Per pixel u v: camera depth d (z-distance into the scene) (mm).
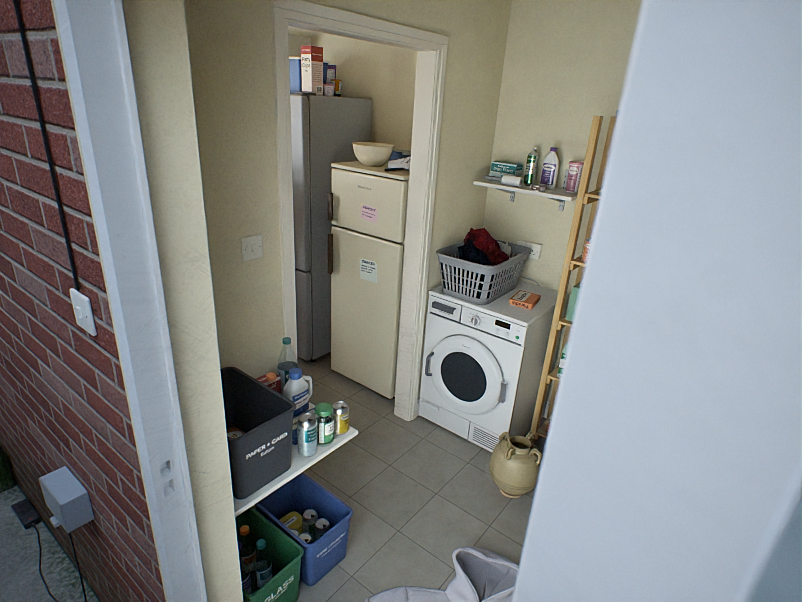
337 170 2842
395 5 1919
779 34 171
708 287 206
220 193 1560
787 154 176
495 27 2508
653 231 219
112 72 807
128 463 1160
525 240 2871
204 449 1244
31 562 1964
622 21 2274
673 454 232
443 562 2087
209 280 1114
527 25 2539
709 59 189
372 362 3111
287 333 1947
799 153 173
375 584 1973
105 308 972
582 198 2297
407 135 3187
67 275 1060
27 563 1959
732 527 217
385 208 2694
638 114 214
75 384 1255
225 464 1316
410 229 2560
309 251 3179
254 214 1684
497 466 2367
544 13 2473
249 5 1457
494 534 2240
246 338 1814
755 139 183
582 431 271
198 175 1022
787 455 195
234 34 1447
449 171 2557
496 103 2732
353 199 2824
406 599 1911
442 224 2653
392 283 2816
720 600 228
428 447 2773
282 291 1880
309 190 3043
